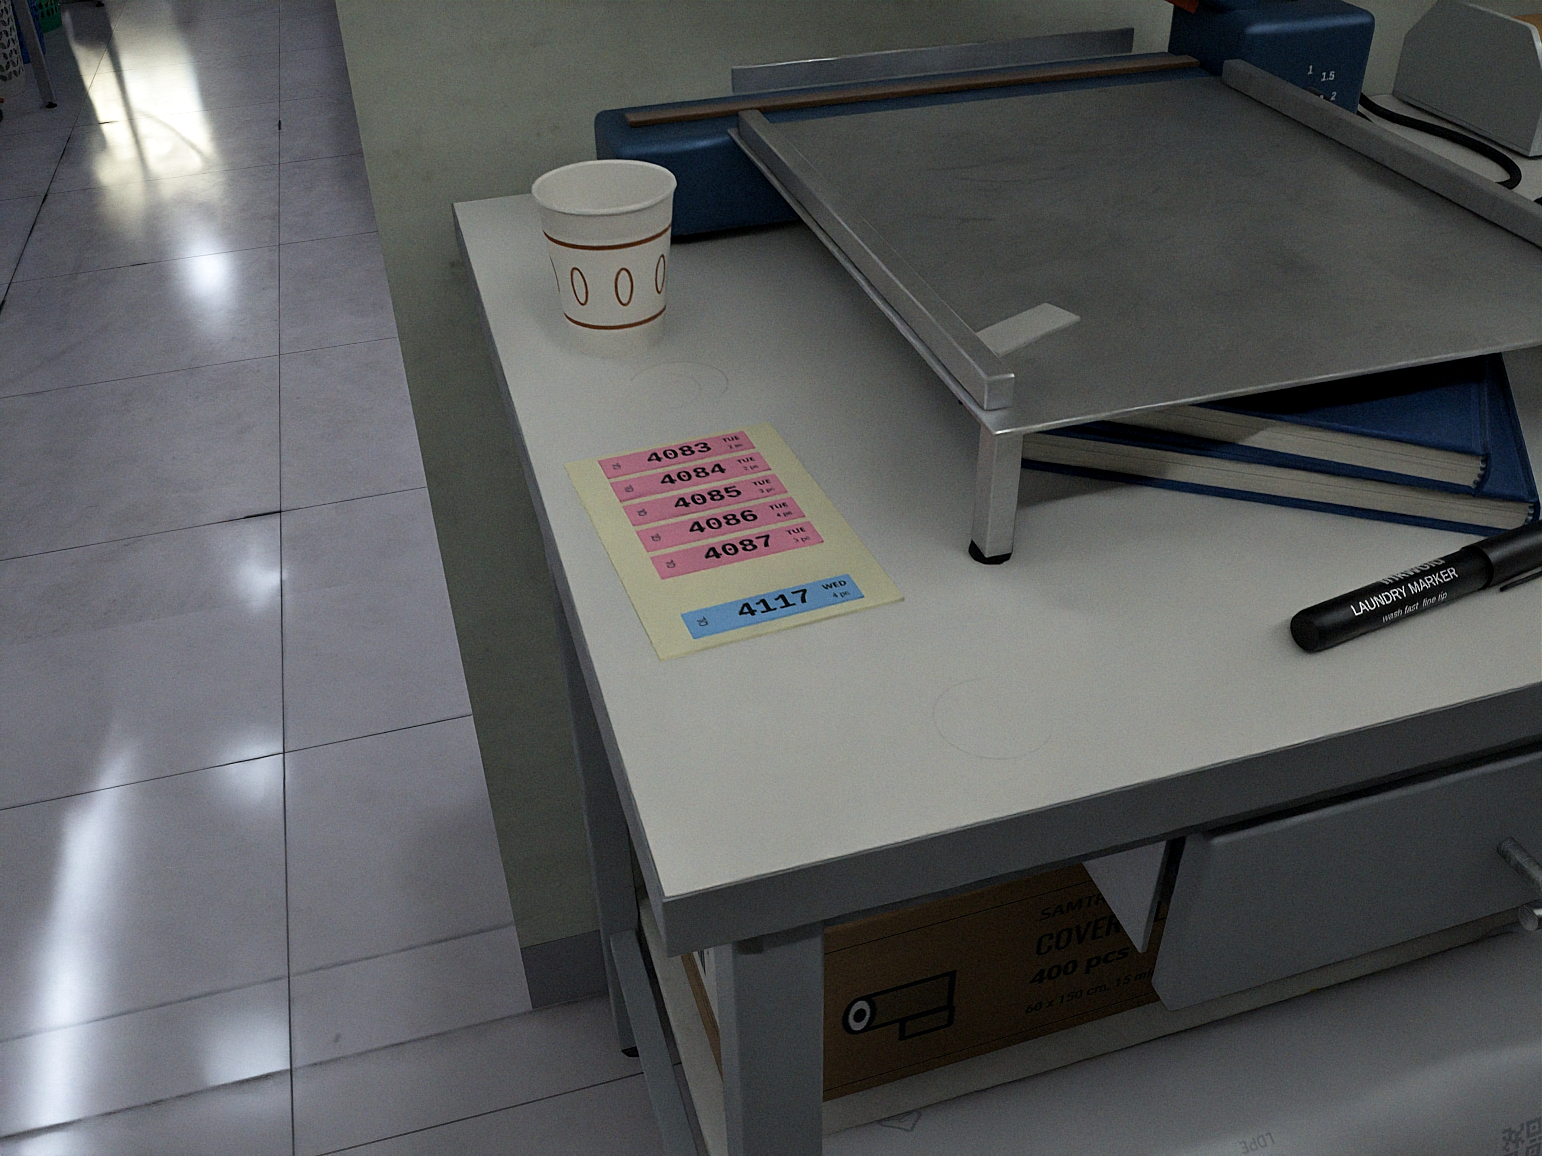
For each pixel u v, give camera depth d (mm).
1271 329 557
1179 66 875
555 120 913
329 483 2288
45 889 1572
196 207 3369
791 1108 549
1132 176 704
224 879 1581
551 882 1328
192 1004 1438
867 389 672
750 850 429
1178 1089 901
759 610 525
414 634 1950
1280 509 579
